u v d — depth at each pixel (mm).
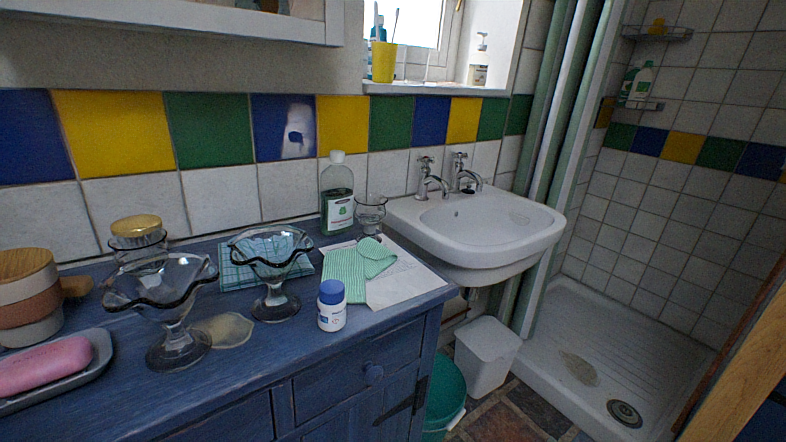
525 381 1450
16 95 506
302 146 806
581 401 1281
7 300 403
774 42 1268
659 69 1555
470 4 1232
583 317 1820
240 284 583
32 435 344
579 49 1059
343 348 504
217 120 677
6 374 362
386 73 905
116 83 575
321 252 717
